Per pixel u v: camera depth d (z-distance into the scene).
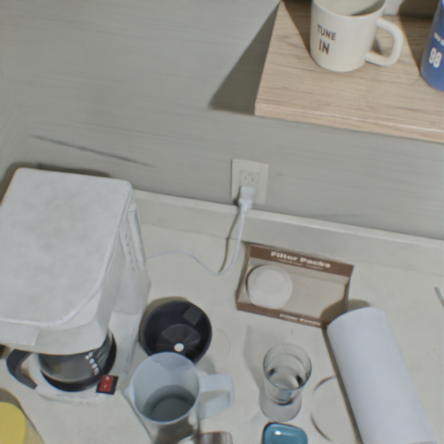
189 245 1.235
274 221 1.165
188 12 0.867
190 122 1.046
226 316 1.141
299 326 1.129
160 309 1.083
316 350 1.101
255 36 0.876
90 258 0.839
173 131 1.073
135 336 1.083
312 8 0.692
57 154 1.194
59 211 0.886
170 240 1.242
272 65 0.740
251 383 1.064
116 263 0.885
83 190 0.910
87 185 0.915
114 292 0.894
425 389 1.058
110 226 0.871
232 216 1.180
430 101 0.703
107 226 0.871
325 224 1.155
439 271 1.185
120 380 1.044
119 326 1.091
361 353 0.985
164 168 1.161
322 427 1.019
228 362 1.087
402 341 1.111
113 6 0.885
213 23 0.873
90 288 0.811
